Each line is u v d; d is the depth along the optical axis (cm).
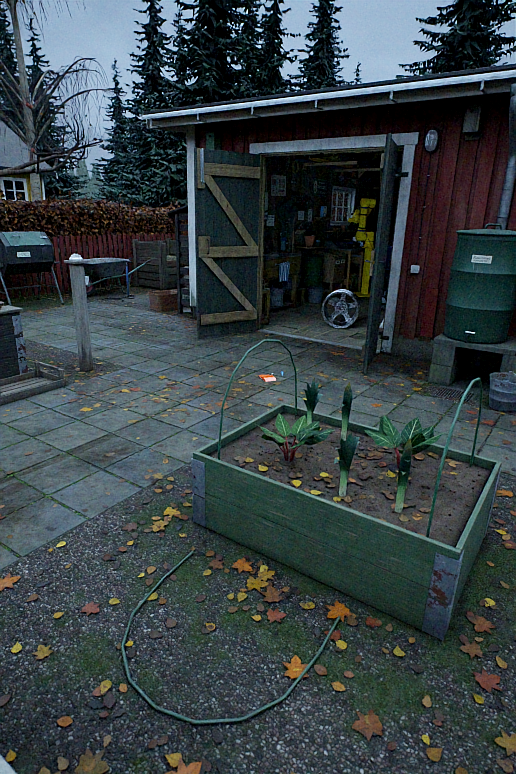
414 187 480.7
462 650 171.9
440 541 175.7
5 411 364.2
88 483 271.2
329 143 515.2
